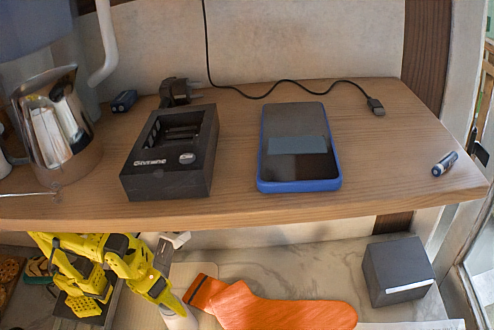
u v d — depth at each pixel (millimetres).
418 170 275
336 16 410
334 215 257
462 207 592
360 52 442
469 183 252
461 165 274
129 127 391
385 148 308
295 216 256
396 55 443
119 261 388
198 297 588
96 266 488
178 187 262
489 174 482
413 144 309
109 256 382
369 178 273
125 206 269
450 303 611
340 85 440
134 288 425
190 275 641
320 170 271
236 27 420
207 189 264
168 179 256
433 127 334
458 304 571
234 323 535
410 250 552
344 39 431
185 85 404
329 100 402
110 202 275
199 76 463
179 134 331
